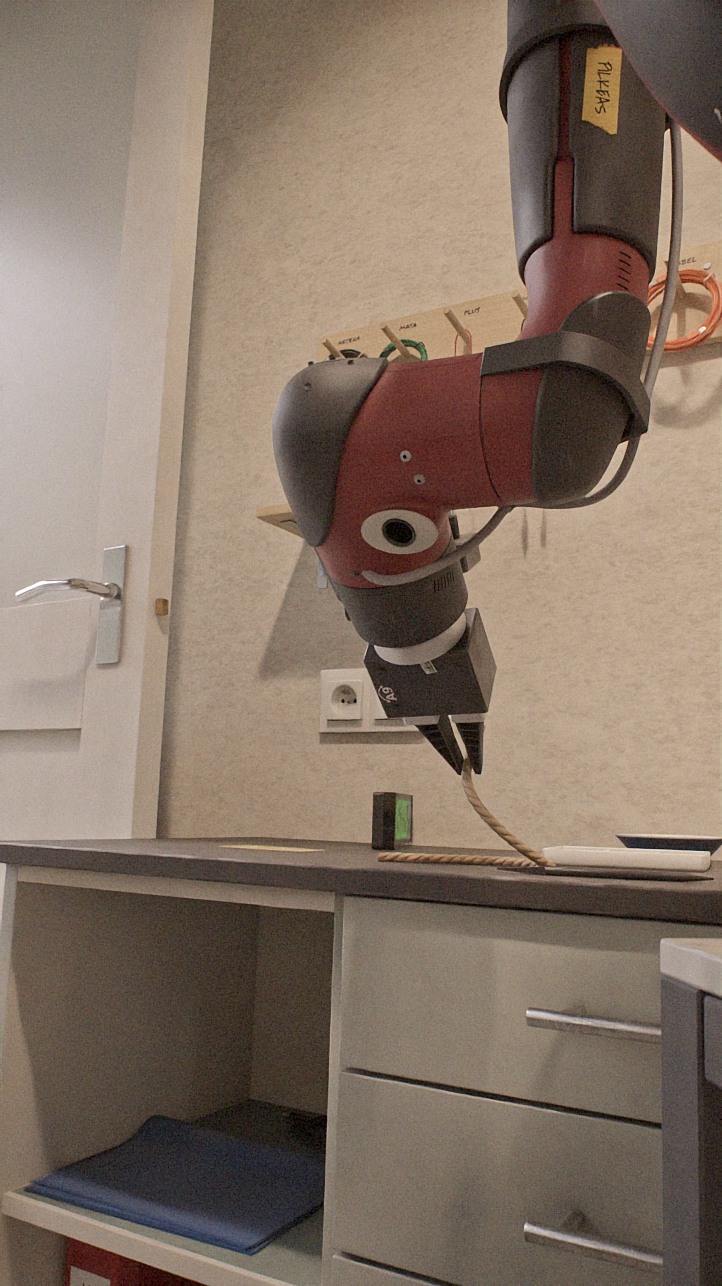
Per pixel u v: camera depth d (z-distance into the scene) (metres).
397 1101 0.700
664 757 1.079
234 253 1.530
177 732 1.430
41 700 1.291
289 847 1.030
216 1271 0.787
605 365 0.490
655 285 1.130
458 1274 0.658
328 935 1.229
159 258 1.300
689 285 1.135
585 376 0.494
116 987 1.059
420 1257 0.673
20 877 0.952
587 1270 0.617
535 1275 0.633
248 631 1.395
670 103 0.309
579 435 0.498
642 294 0.520
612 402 0.504
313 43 1.520
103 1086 1.033
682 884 0.654
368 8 1.475
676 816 1.063
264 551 1.404
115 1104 1.046
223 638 1.415
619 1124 0.623
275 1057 1.238
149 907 1.110
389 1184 0.693
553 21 0.521
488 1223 0.653
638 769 1.091
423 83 1.399
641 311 0.511
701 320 1.122
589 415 0.498
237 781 1.362
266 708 1.357
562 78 0.525
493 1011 0.676
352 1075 0.721
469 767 0.753
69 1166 0.975
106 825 1.186
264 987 1.263
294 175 1.494
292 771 1.319
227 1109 1.195
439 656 0.656
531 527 1.203
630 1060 0.626
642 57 0.303
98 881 0.901
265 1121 1.155
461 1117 0.675
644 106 0.520
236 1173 0.975
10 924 0.948
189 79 1.334
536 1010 0.620
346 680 1.282
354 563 0.592
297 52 1.534
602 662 1.132
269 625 1.378
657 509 1.128
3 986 0.940
